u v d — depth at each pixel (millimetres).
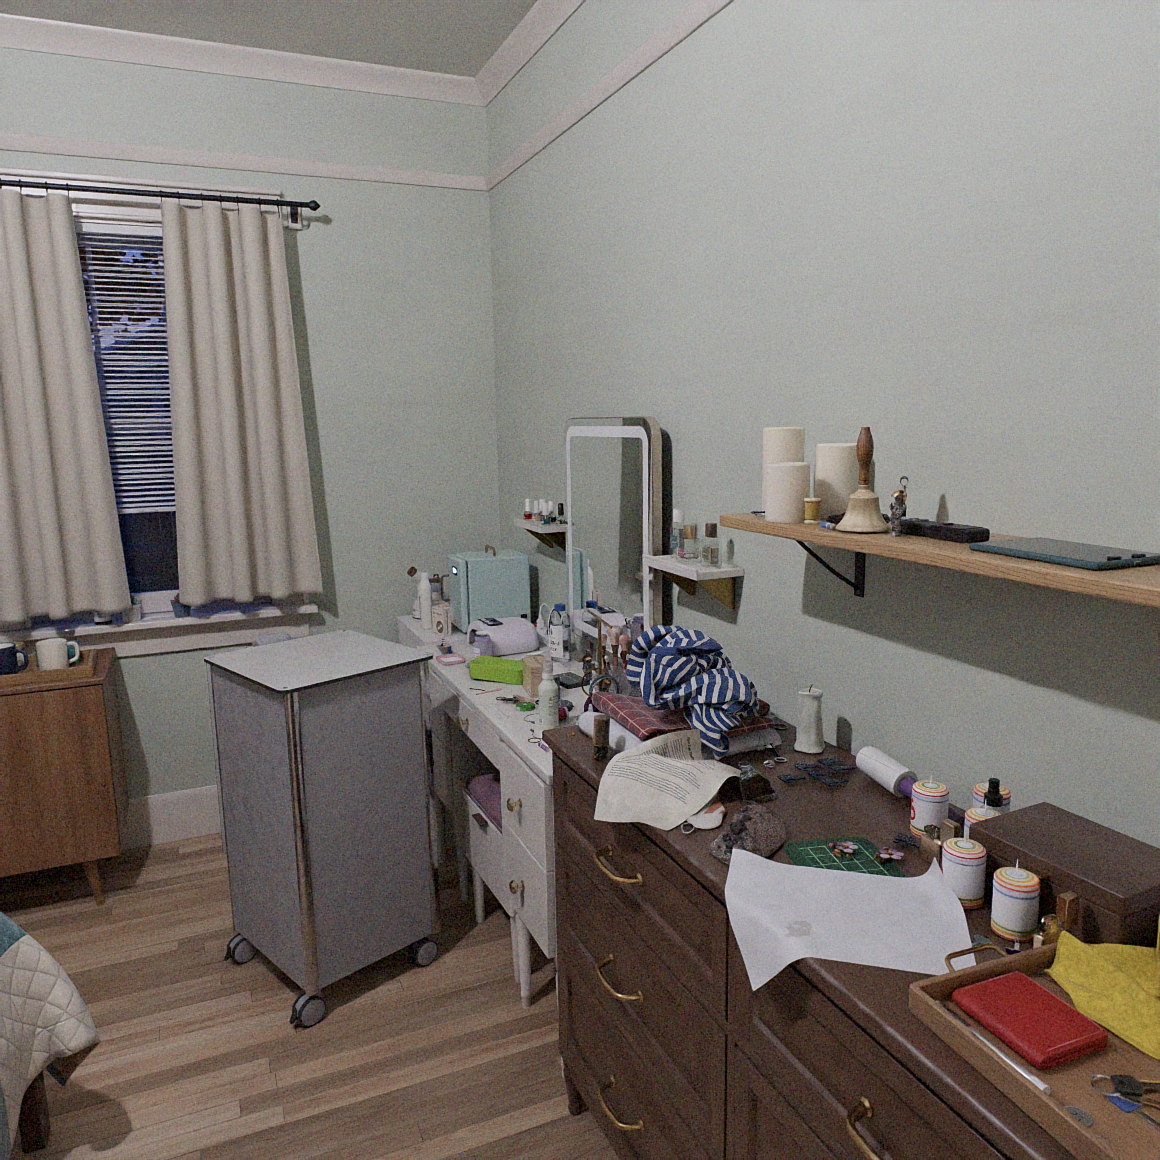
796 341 1758
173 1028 2234
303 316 3173
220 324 2921
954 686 1456
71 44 2773
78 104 2820
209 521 3076
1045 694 1298
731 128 1900
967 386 1382
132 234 2936
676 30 2038
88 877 2789
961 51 1342
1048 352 1248
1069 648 1256
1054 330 1237
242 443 3082
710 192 1993
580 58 2548
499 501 3556
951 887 1138
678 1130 1423
